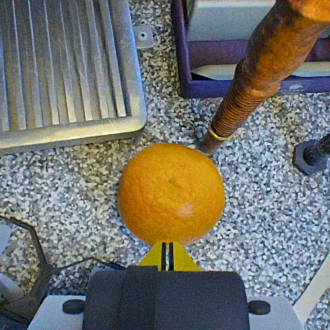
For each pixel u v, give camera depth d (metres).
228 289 0.109
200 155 0.341
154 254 0.225
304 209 0.416
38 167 0.399
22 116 0.381
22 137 0.378
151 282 0.109
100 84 0.394
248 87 0.275
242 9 0.388
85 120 0.387
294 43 0.218
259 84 0.266
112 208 0.398
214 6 0.380
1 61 0.389
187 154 0.335
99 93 0.392
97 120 0.388
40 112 0.384
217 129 0.350
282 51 0.226
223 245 0.402
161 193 0.322
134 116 0.392
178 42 0.420
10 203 0.390
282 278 0.401
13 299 0.363
